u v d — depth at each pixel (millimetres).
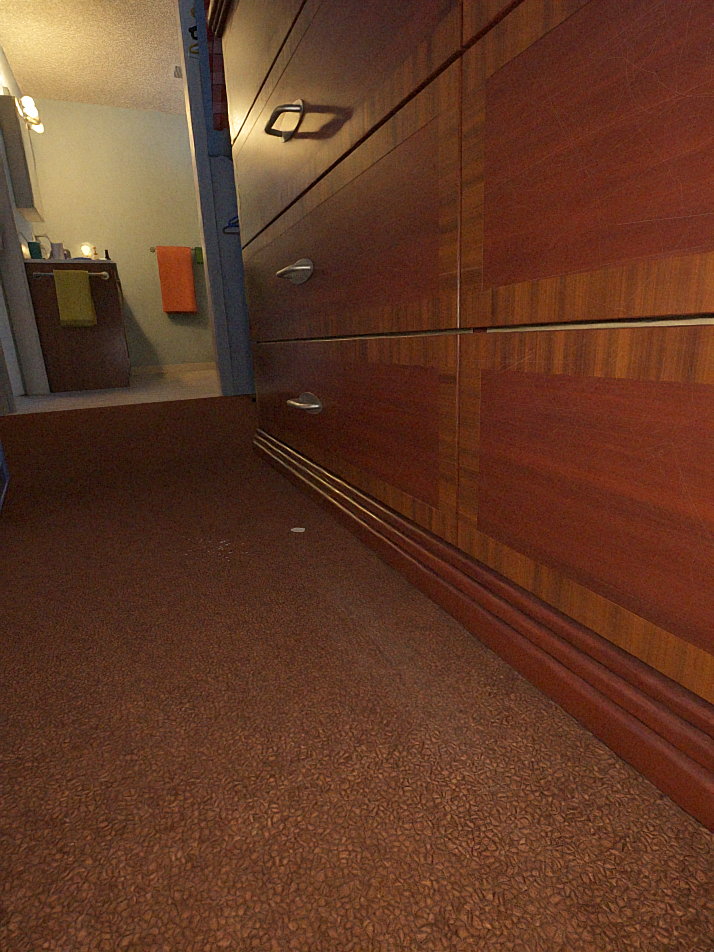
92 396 2930
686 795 261
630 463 282
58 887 242
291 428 919
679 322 265
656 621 281
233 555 621
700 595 255
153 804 286
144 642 445
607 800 275
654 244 250
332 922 223
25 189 3224
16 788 300
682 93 226
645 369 264
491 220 355
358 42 487
